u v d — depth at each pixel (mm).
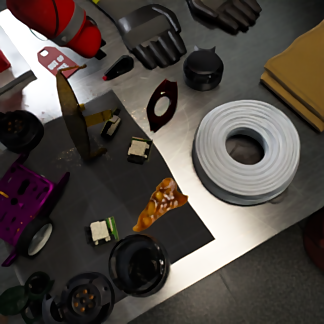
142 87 644
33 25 512
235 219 530
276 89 604
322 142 571
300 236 1334
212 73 598
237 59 653
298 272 1282
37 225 490
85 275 482
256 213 532
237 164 512
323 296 1242
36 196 522
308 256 1302
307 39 619
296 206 531
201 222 531
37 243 528
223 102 617
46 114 637
